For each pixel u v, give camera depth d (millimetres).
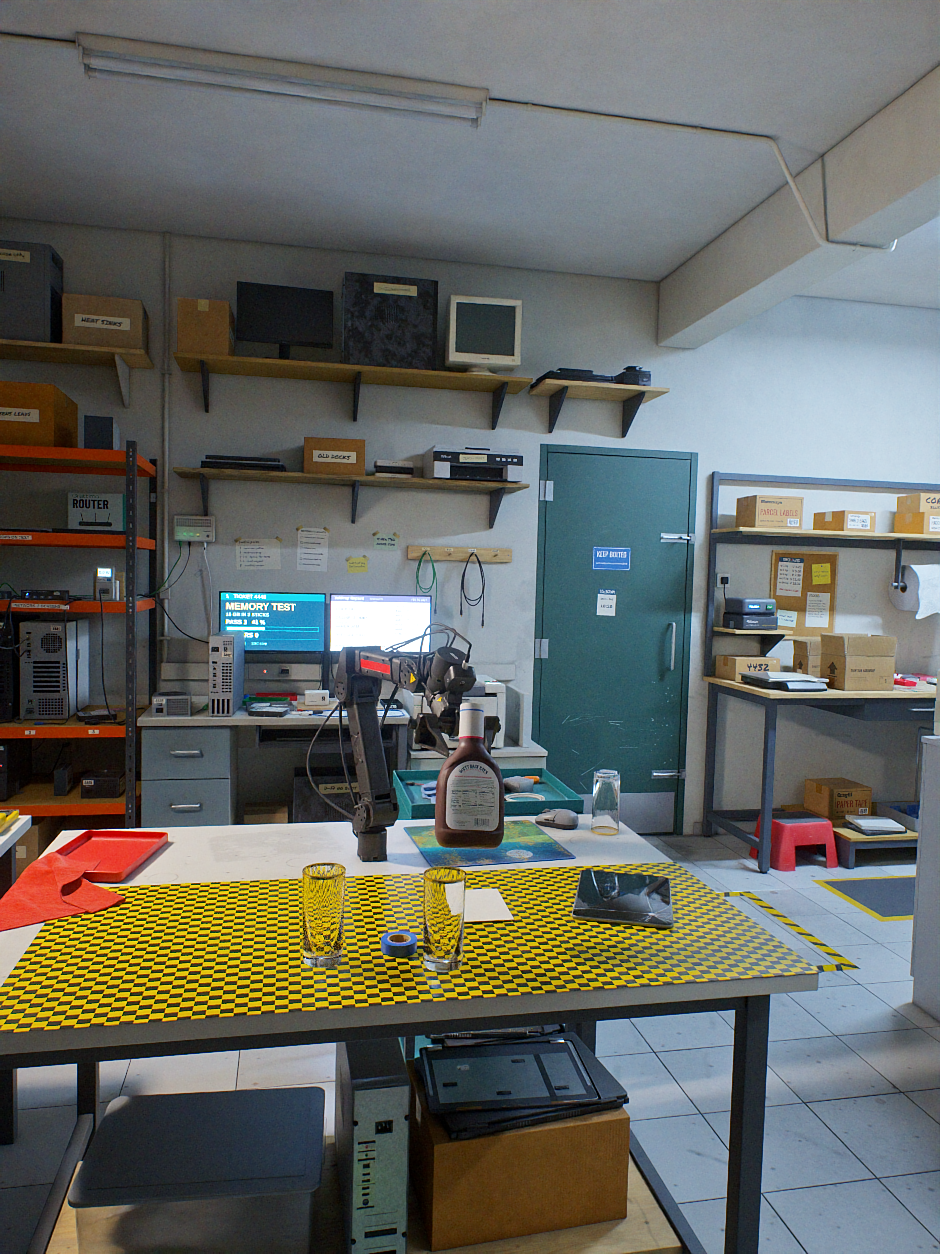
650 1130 2224
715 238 3981
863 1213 1949
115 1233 1595
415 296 4088
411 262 4320
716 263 3965
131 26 2527
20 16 2494
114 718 3726
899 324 4876
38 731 3528
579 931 1477
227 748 3639
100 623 4139
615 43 2549
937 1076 2502
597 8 2394
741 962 1373
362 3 2398
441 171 3388
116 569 4138
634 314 4566
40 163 3407
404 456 4374
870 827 4355
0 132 3169
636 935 1466
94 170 3455
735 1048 1418
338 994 1236
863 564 4927
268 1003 1205
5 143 3251
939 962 2820
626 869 1798
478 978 1295
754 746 4864
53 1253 1545
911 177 2720
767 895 3913
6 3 2437
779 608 4830
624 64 2652
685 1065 2526
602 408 4564
